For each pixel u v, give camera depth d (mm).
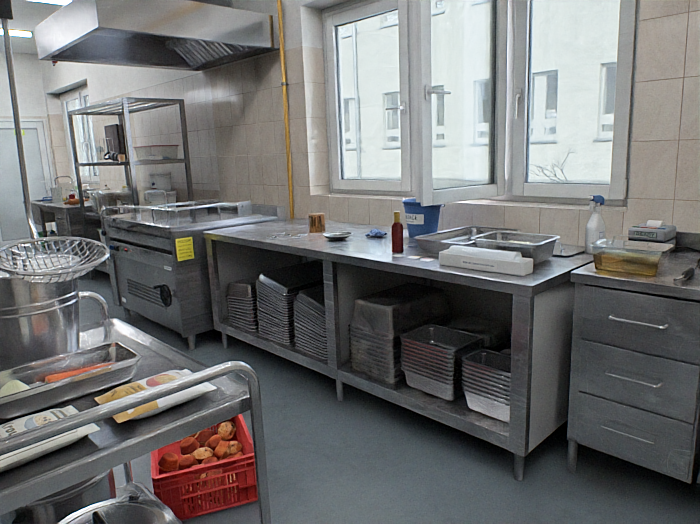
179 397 1101
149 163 4887
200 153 5329
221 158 5059
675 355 1811
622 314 1917
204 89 5071
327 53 4077
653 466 1927
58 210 6165
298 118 4148
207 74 4987
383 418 2718
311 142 4144
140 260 3986
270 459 2391
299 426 2671
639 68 2383
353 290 2902
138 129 6284
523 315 1980
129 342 1523
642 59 2368
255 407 1116
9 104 8372
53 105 8708
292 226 3699
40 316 1283
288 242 3050
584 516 1941
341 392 2915
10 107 8387
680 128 2308
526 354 1999
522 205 2944
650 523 1888
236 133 4804
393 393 2563
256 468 1149
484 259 2163
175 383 982
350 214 3910
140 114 6176
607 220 2600
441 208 3310
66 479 891
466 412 2331
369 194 4013
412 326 2706
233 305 3644
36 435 821
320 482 2210
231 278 3803
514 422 2089
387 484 2180
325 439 2540
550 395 2188
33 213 7055
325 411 2815
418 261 2408
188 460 2265
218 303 3686
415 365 2509
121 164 4913
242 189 4889
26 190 917
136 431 1024
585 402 2076
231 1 4502
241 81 4612
